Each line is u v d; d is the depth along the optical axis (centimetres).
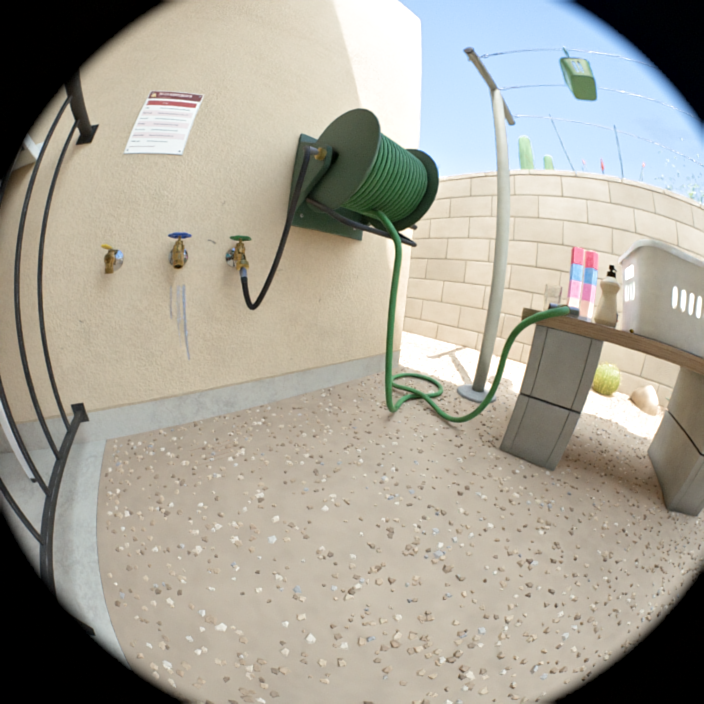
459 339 202.3
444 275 204.1
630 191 74.1
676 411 32.2
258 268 66.1
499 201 79.2
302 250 75.2
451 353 171.5
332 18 34.7
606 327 38.5
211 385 63.3
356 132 45.0
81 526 12.2
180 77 22.1
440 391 98.6
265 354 75.2
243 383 71.0
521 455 56.8
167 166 36.1
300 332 83.3
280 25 27.1
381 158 47.9
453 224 188.6
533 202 135.3
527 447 55.5
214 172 46.5
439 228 199.1
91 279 30.5
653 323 30.5
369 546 33.1
